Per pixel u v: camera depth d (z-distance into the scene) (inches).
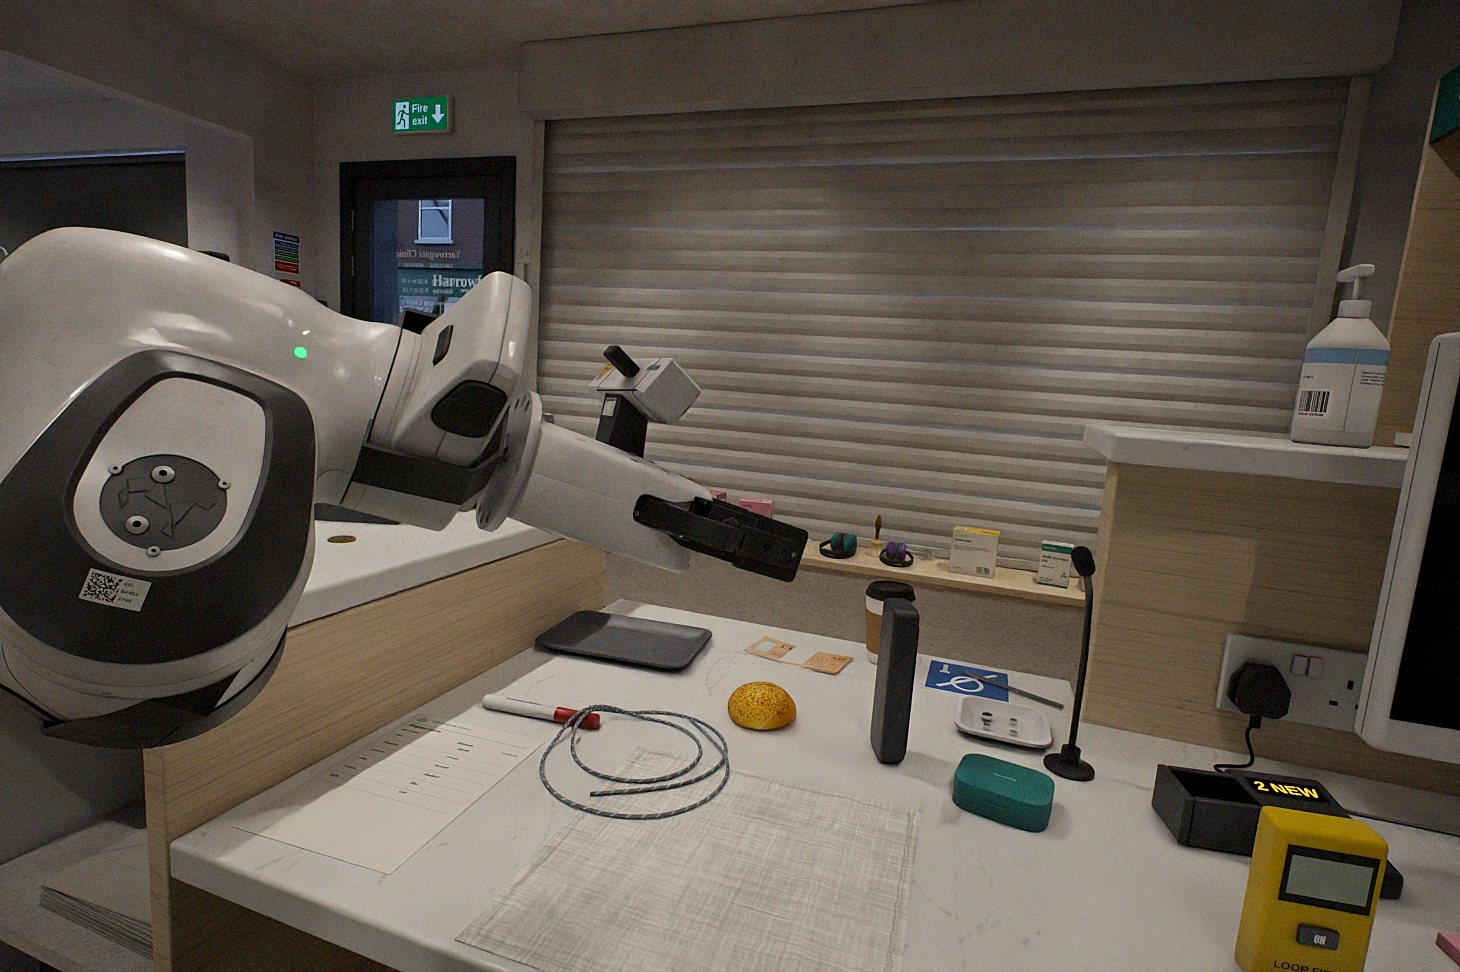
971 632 104.49
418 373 12.53
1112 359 106.08
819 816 24.84
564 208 133.54
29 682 10.74
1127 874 23.02
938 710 33.89
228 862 20.72
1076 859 23.59
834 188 117.32
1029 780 26.25
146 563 9.01
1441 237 80.69
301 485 10.70
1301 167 96.91
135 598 8.92
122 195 178.60
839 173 116.60
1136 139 103.03
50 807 32.58
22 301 9.94
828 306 118.78
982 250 110.69
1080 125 105.11
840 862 22.52
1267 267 99.04
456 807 23.95
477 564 33.54
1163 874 23.14
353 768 25.76
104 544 8.83
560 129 132.37
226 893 20.73
